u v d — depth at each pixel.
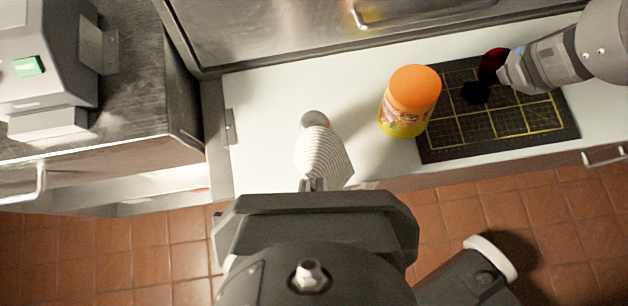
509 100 0.559
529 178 1.444
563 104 0.551
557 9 0.592
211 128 0.615
